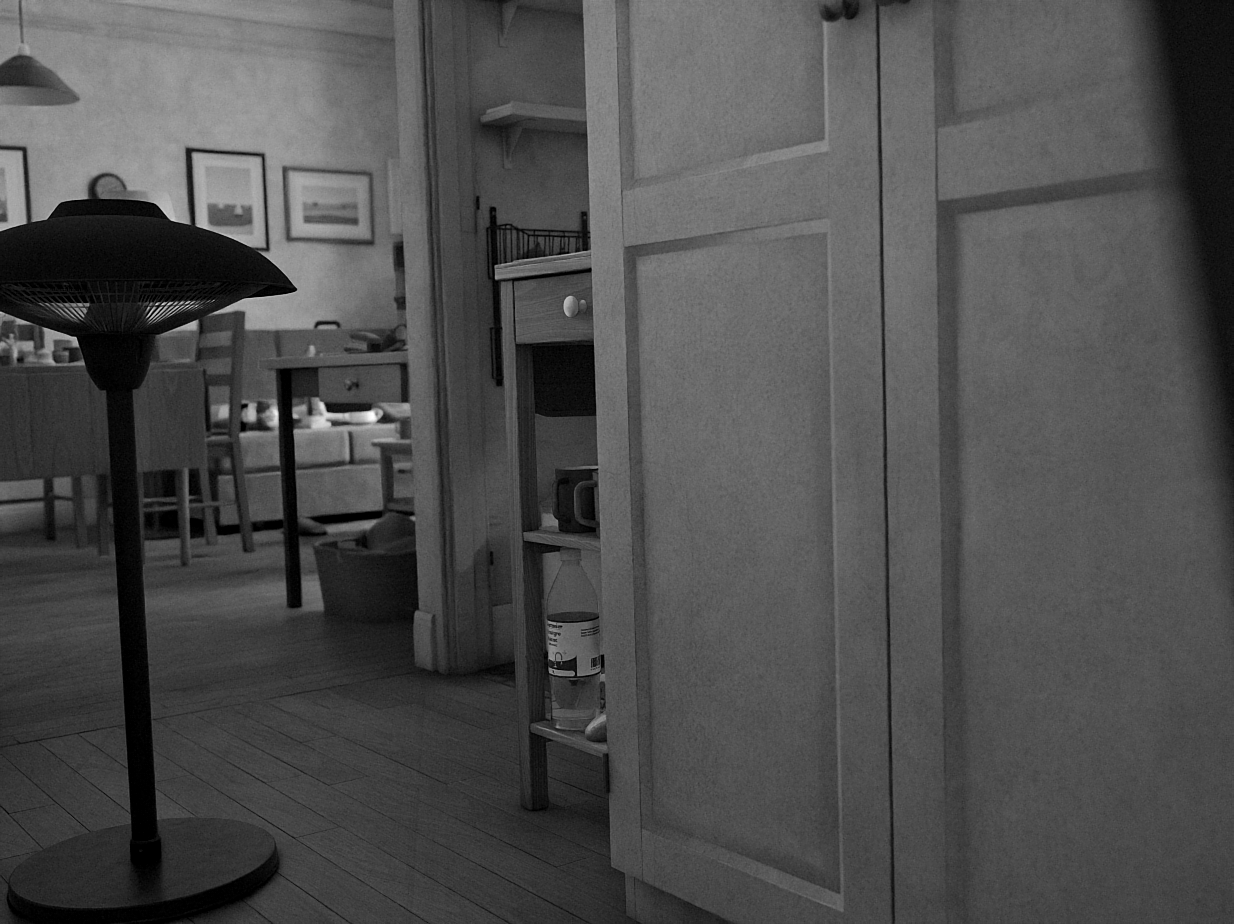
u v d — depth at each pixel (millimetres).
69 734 2678
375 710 2792
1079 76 1102
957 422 1227
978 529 1211
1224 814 1043
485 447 3129
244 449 5944
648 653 1616
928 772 1270
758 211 1402
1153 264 1059
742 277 1434
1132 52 1061
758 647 1454
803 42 1341
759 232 1408
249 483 5969
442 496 3066
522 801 2144
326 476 6187
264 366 3987
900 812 1302
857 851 1351
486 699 2855
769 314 1405
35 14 6279
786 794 1434
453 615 3085
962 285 1209
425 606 3175
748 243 1429
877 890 1333
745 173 1414
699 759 1546
